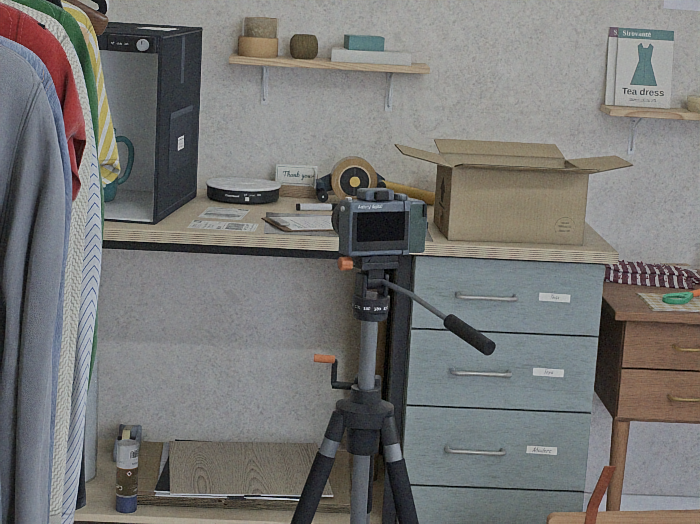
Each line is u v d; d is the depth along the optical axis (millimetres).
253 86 3944
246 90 3946
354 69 3814
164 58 3388
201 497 3609
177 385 4094
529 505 3548
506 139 3993
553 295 3451
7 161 1407
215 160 3979
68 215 1509
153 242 3420
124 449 3522
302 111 3961
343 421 2294
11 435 1443
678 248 4066
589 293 3453
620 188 4029
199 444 3955
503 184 3416
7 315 1407
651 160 4017
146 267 4028
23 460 1434
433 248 3390
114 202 3628
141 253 4020
